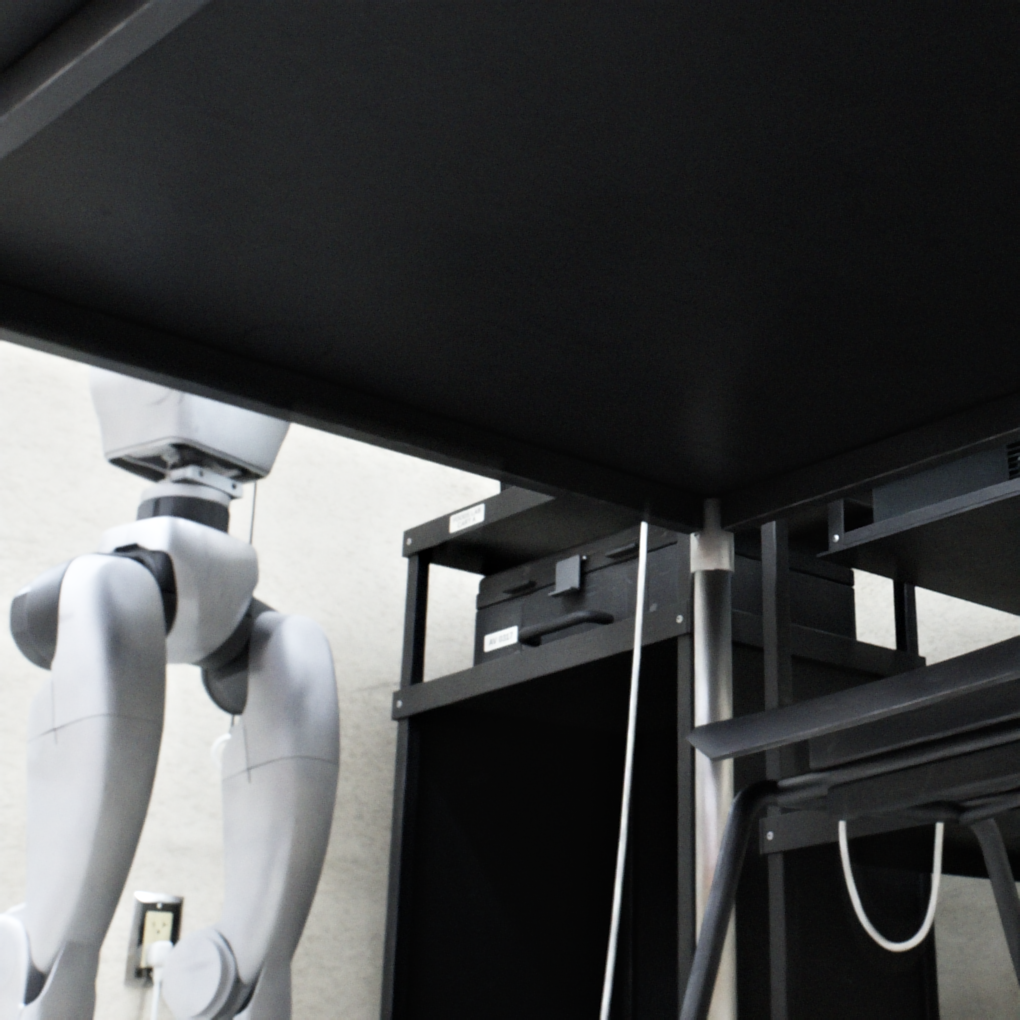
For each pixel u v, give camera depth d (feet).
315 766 5.685
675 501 6.500
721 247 4.800
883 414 5.986
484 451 5.863
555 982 8.409
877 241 4.819
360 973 8.124
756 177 4.461
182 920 7.546
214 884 7.706
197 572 5.555
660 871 8.837
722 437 6.098
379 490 8.989
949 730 3.829
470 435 5.837
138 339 4.999
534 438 6.009
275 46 3.823
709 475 6.439
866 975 7.325
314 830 5.636
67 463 7.744
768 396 5.784
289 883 5.533
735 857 4.047
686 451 6.203
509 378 5.532
